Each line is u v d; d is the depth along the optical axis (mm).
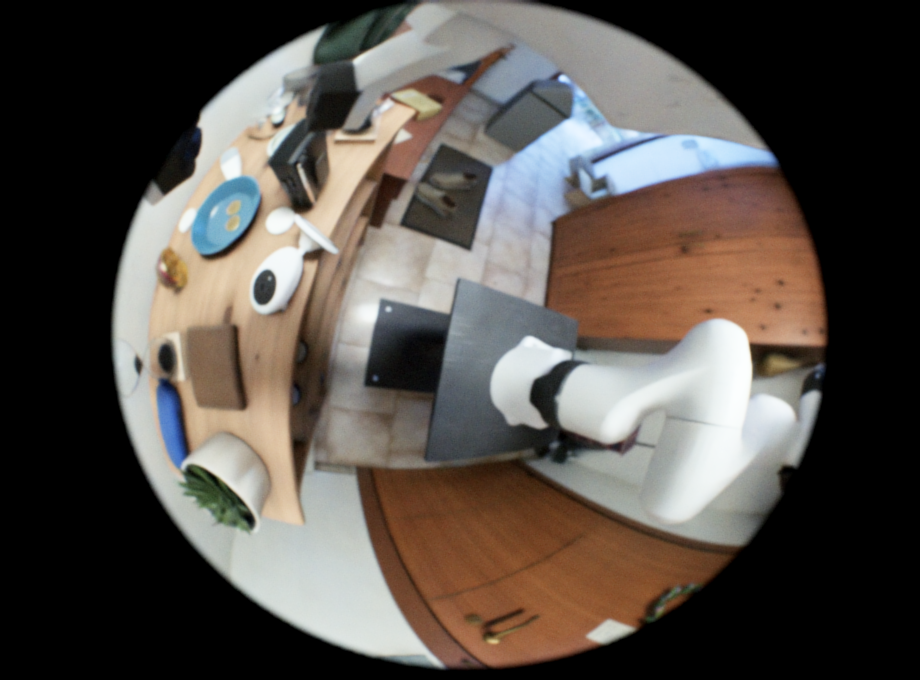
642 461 1006
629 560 310
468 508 782
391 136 243
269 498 160
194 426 108
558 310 1338
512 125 1096
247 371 174
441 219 1128
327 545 344
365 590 210
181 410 95
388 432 1018
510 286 1373
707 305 555
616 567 298
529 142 1246
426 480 969
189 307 117
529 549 509
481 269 1267
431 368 711
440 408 345
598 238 1138
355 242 652
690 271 634
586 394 245
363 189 450
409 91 463
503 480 1094
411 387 1067
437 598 241
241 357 169
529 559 449
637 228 898
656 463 145
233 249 153
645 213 845
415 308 1071
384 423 1010
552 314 468
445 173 1048
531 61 635
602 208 1119
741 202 285
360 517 562
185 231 88
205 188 90
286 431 196
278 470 180
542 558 448
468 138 1196
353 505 620
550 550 492
